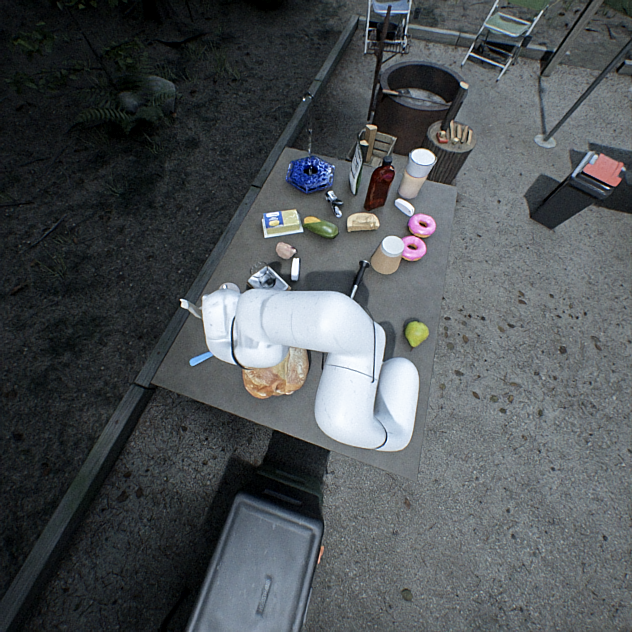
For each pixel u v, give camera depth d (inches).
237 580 32.44
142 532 52.23
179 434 59.46
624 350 68.99
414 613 47.89
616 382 65.40
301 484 47.27
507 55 132.07
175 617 47.30
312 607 48.06
